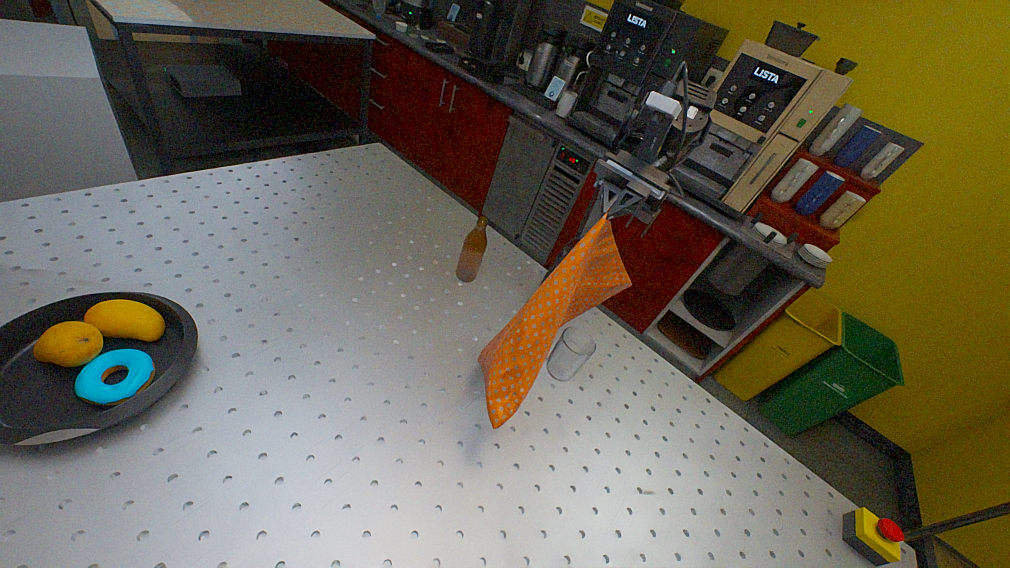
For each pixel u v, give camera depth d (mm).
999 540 1480
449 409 764
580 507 696
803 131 1452
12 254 743
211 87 2516
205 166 2364
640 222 1932
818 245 1701
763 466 877
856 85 1724
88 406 595
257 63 3132
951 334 1828
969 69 1511
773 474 869
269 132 2419
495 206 2522
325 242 1009
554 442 775
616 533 692
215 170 1096
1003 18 1419
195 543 518
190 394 651
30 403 577
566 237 2250
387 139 2967
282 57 3582
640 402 913
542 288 586
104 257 794
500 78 2254
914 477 1988
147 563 492
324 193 1160
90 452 557
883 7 1591
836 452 2098
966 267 1716
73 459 546
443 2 2930
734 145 1892
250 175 1124
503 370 590
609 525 687
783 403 2041
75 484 527
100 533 499
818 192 1687
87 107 1237
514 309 1024
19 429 510
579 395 878
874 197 1823
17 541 473
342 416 696
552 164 2149
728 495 798
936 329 1856
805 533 785
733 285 1794
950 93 1563
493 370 606
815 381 1897
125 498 531
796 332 1866
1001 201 1583
